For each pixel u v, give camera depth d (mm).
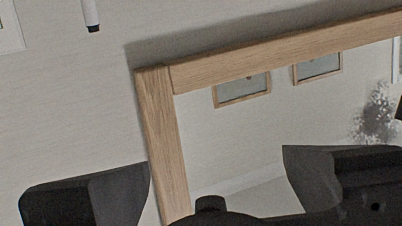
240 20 633
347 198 147
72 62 560
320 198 179
